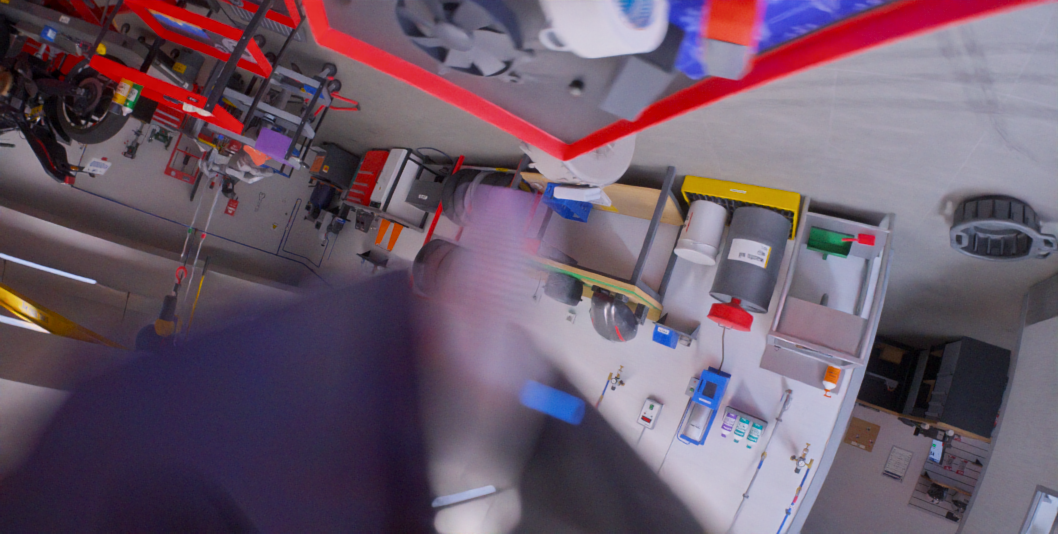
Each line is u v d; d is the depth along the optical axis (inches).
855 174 58.22
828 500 154.35
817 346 66.13
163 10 42.29
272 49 99.80
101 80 96.93
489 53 17.05
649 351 107.79
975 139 34.05
